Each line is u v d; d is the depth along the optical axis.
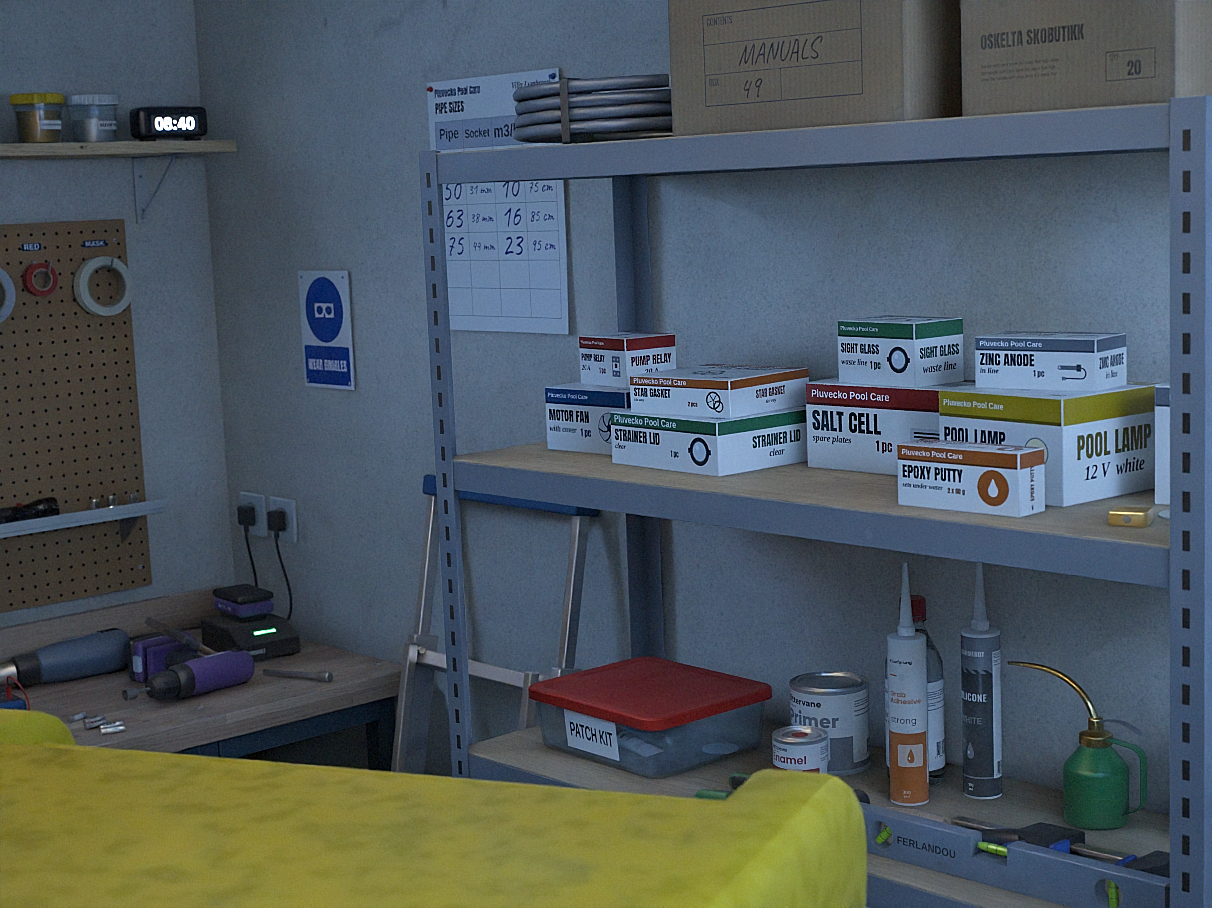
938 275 2.525
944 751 2.507
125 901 1.203
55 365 3.612
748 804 1.358
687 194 2.846
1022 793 2.453
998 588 2.517
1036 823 2.271
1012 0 1.995
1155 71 1.875
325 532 3.672
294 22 3.535
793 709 2.580
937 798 2.447
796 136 2.135
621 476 2.452
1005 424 2.142
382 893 1.201
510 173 2.504
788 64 2.200
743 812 1.340
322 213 3.546
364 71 3.396
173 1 3.751
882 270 2.593
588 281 3.031
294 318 3.658
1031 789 2.467
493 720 3.357
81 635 3.688
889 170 2.563
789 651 2.810
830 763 2.554
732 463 2.429
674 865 1.235
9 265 3.535
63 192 3.624
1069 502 2.097
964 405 2.187
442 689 3.457
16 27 3.537
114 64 3.676
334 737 3.740
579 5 2.966
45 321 3.591
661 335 2.695
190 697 3.297
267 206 3.678
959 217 2.488
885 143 2.045
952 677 2.592
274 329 3.714
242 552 3.906
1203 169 1.773
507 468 2.586
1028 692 2.503
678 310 2.891
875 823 2.256
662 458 2.494
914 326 2.323
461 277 3.253
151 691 3.238
